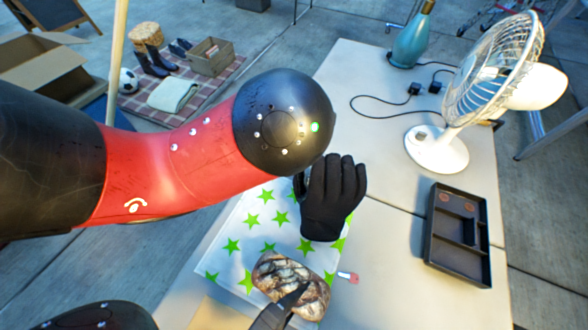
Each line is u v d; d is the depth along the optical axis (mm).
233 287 496
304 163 171
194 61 2054
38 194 103
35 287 1121
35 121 104
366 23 2911
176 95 1848
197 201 193
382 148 739
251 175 179
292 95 147
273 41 2584
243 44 2524
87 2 3048
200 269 515
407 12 3143
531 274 1223
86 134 127
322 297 414
